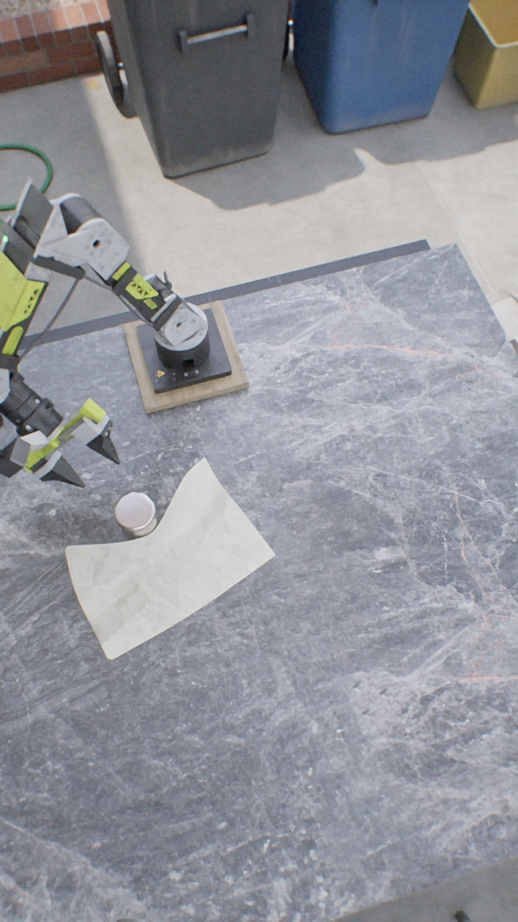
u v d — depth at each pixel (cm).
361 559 104.8
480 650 98.9
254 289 126.4
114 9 221.3
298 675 98.1
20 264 77.8
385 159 259.2
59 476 102.2
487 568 103.8
